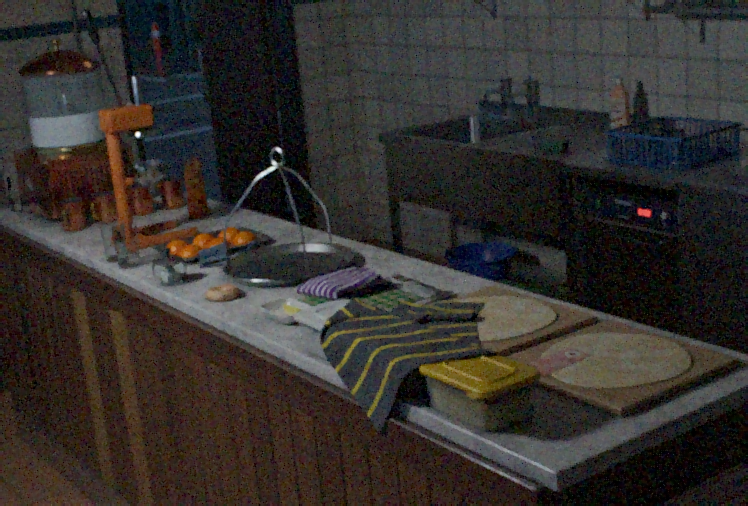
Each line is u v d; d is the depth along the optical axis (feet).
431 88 18.955
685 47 14.515
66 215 12.103
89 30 10.976
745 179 11.882
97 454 12.115
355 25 20.321
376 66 20.085
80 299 11.412
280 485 8.621
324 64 20.220
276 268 10.087
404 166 16.595
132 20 69.830
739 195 11.716
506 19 17.096
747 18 13.669
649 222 13.138
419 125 17.251
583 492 6.267
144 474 11.051
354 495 7.714
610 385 6.852
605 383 6.890
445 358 6.870
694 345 7.390
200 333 9.140
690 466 6.803
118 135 11.109
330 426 7.767
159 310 9.733
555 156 14.276
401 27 19.241
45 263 12.007
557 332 7.874
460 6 17.883
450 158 15.671
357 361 7.306
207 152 33.566
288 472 8.458
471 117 17.700
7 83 16.998
